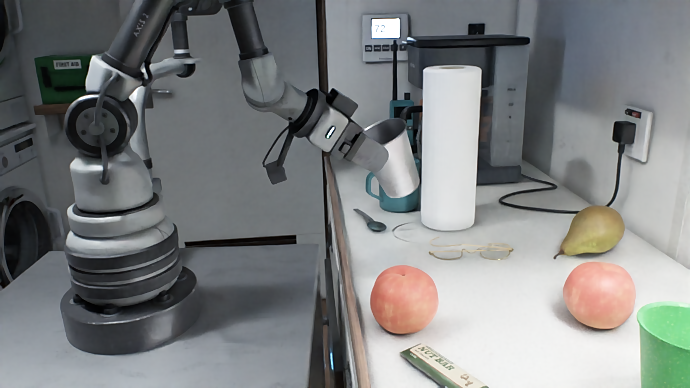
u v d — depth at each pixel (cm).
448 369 57.7
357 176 132.5
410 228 99.9
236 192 237.6
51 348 69.9
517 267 83.7
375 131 83.4
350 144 73.6
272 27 218.3
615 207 101.7
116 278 67.3
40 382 63.3
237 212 240.4
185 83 221.1
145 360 67.1
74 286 69.3
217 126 227.9
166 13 65.3
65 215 246.8
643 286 76.9
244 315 76.8
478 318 70.1
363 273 83.1
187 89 221.9
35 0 218.3
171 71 95.7
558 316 70.0
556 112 124.3
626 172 97.5
